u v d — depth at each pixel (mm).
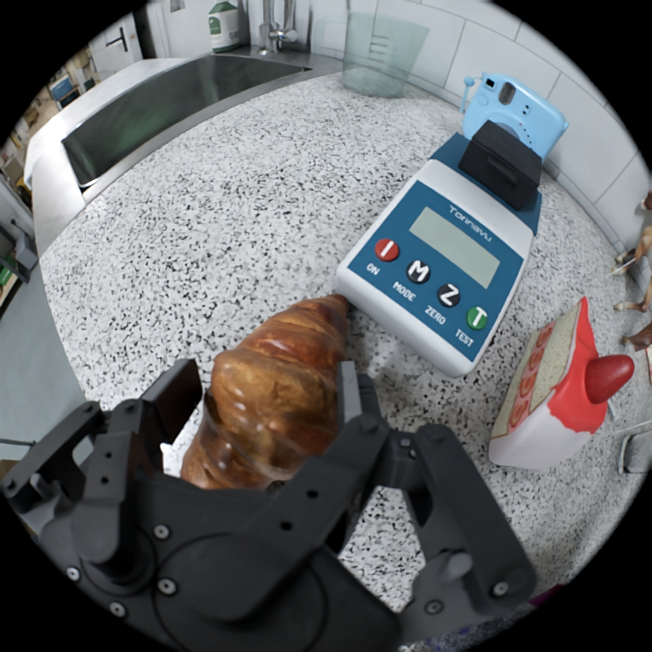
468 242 145
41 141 337
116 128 382
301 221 198
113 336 160
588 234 237
